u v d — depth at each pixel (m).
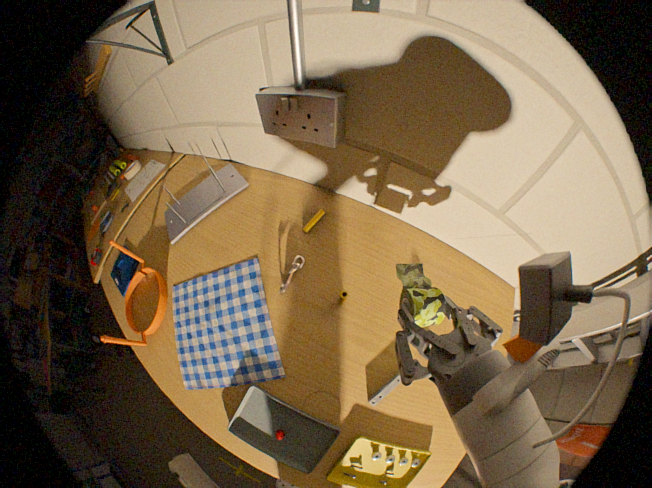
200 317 0.300
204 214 0.379
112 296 0.307
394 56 0.115
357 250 0.351
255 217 0.383
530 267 0.053
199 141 0.430
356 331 0.296
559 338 0.175
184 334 0.286
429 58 0.097
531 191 0.145
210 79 0.208
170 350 0.272
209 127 0.357
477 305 0.304
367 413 0.242
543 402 0.261
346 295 0.259
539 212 0.155
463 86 0.106
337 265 0.340
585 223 0.083
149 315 0.296
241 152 0.415
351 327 0.299
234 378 0.261
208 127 0.358
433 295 0.217
